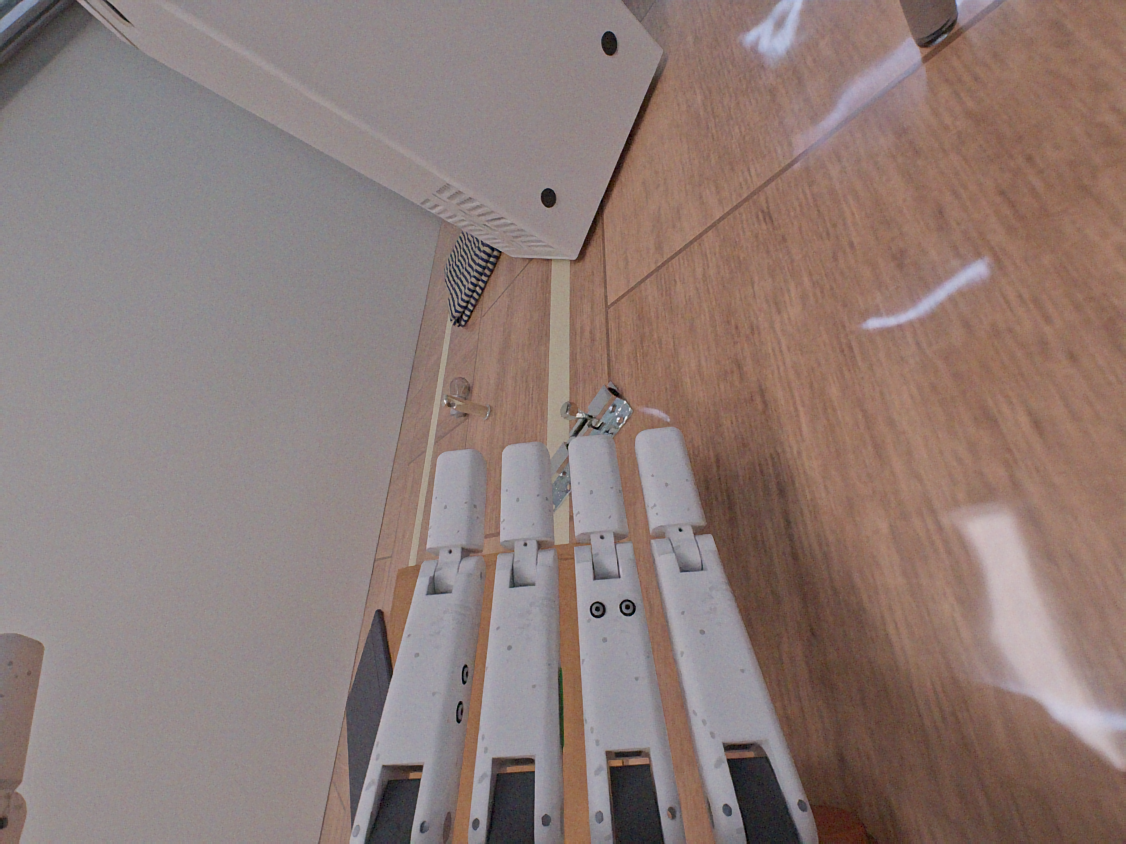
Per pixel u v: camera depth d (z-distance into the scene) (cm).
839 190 14.7
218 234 61.3
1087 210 9.5
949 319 11.1
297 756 48.1
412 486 53.0
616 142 27.3
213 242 60.5
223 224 62.1
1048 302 9.6
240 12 17.5
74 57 57.2
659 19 29.5
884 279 12.7
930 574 10.1
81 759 38.8
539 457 10.9
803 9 18.3
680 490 10.0
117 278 52.2
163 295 54.6
